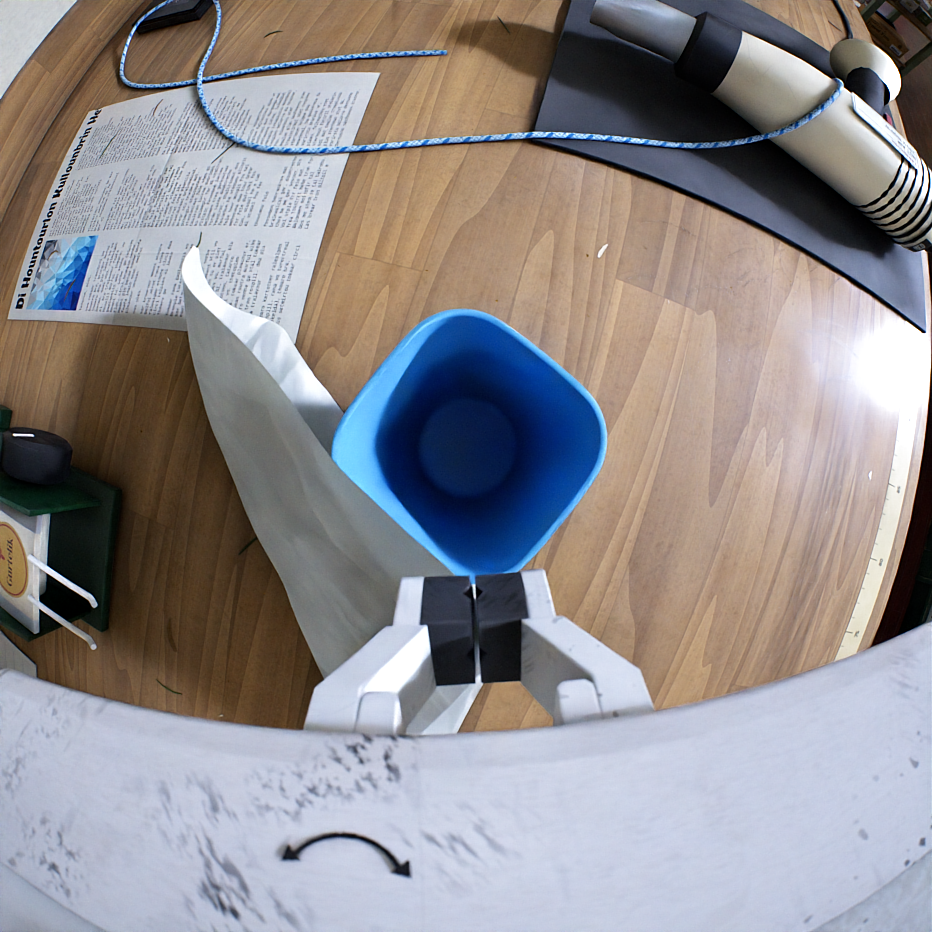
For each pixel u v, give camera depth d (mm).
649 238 225
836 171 185
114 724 51
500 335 133
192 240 225
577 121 219
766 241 224
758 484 229
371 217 225
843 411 227
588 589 231
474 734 55
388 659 77
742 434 228
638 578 231
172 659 233
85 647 233
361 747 53
